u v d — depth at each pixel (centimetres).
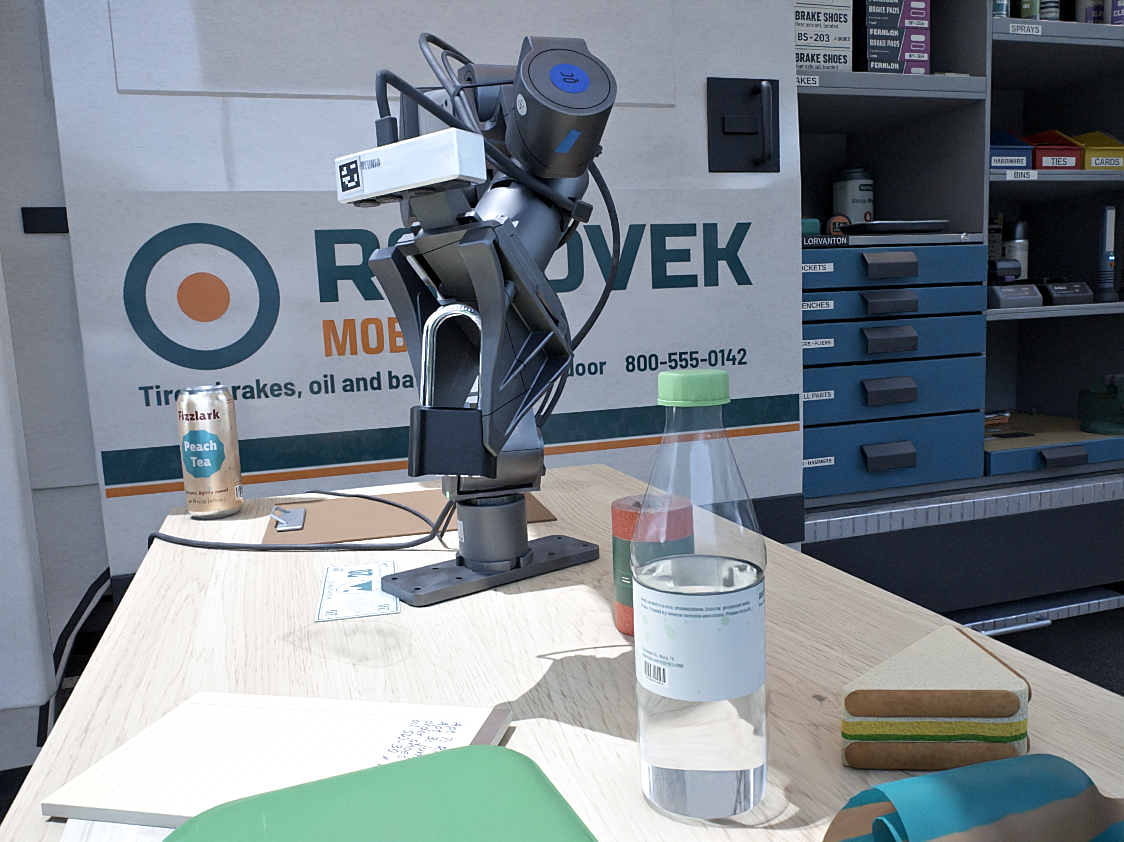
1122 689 243.5
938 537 203.2
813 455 198.6
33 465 144.5
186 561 90.5
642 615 41.6
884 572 199.7
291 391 149.0
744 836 40.3
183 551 94.5
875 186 243.3
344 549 91.8
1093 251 252.2
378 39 147.7
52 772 48.9
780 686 55.6
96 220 137.4
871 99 198.6
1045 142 226.8
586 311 163.3
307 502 115.0
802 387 179.1
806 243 194.1
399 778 32.2
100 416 140.7
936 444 208.6
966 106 209.7
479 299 50.2
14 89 138.5
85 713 56.2
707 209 168.2
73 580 149.6
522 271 50.2
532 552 81.1
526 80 50.6
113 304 139.4
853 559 196.8
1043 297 222.5
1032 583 213.3
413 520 102.5
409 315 53.3
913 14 199.4
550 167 53.7
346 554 90.5
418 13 149.4
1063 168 216.2
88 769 47.0
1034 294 218.3
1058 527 213.8
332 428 151.9
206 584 82.4
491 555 78.3
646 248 165.4
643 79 162.1
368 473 154.6
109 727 54.1
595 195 161.2
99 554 150.4
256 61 142.2
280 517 105.2
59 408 144.7
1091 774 44.1
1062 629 287.3
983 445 212.8
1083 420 256.5
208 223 142.2
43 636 125.6
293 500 118.1
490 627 68.1
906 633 63.2
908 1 198.7
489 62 153.5
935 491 212.6
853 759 45.2
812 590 73.2
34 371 143.0
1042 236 268.4
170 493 145.2
